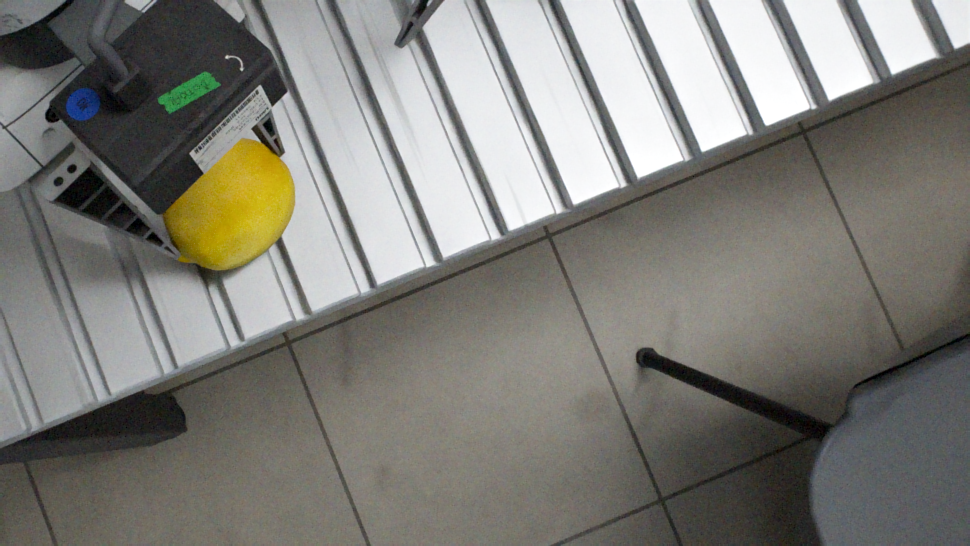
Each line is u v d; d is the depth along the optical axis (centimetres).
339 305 65.8
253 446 143.4
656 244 146.6
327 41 66.2
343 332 145.1
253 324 64.3
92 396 63.9
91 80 42.7
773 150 148.1
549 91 65.9
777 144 148.2
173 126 41.8
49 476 142.9
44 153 51.1
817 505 95.9
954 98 149.0
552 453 143.5
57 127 50.8
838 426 94.0
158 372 64.0
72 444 95.6
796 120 67.9
